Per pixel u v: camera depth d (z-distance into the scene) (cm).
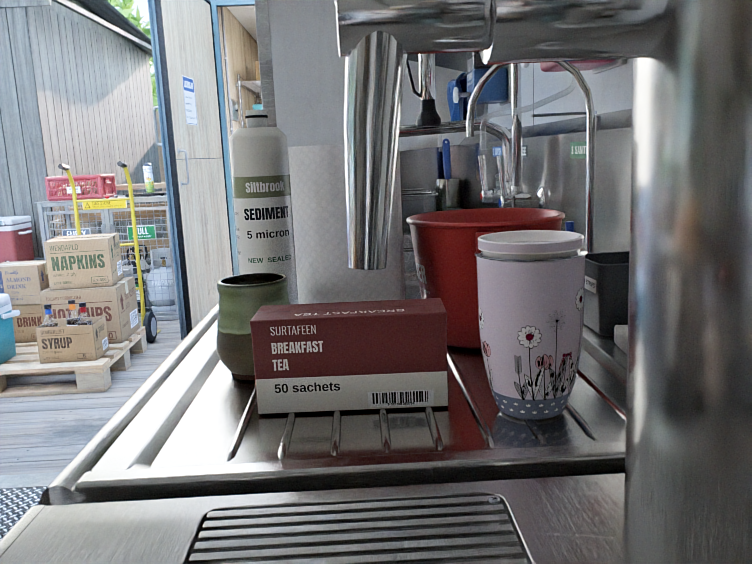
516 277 53.6
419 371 60.4
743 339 22.3
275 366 60.4
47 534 41.9
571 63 99.1
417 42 22.9
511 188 135.9
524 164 145.0
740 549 23.5
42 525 43.0
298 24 228.0
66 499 47.3
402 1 22.2
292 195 76.6
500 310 54.9
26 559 39.4
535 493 44.2
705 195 22.2
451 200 226.3
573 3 21.9
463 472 47.8
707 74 21.6
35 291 396.5
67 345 356.5
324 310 62.3
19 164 535.6
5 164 535.3
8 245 507.4
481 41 23.0
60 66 573.1
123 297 397.5
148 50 811.1
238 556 34.7
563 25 22.2
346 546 35.1
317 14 227.6
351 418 59.8
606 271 76.9
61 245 382.4
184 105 440.5
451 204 226.5
